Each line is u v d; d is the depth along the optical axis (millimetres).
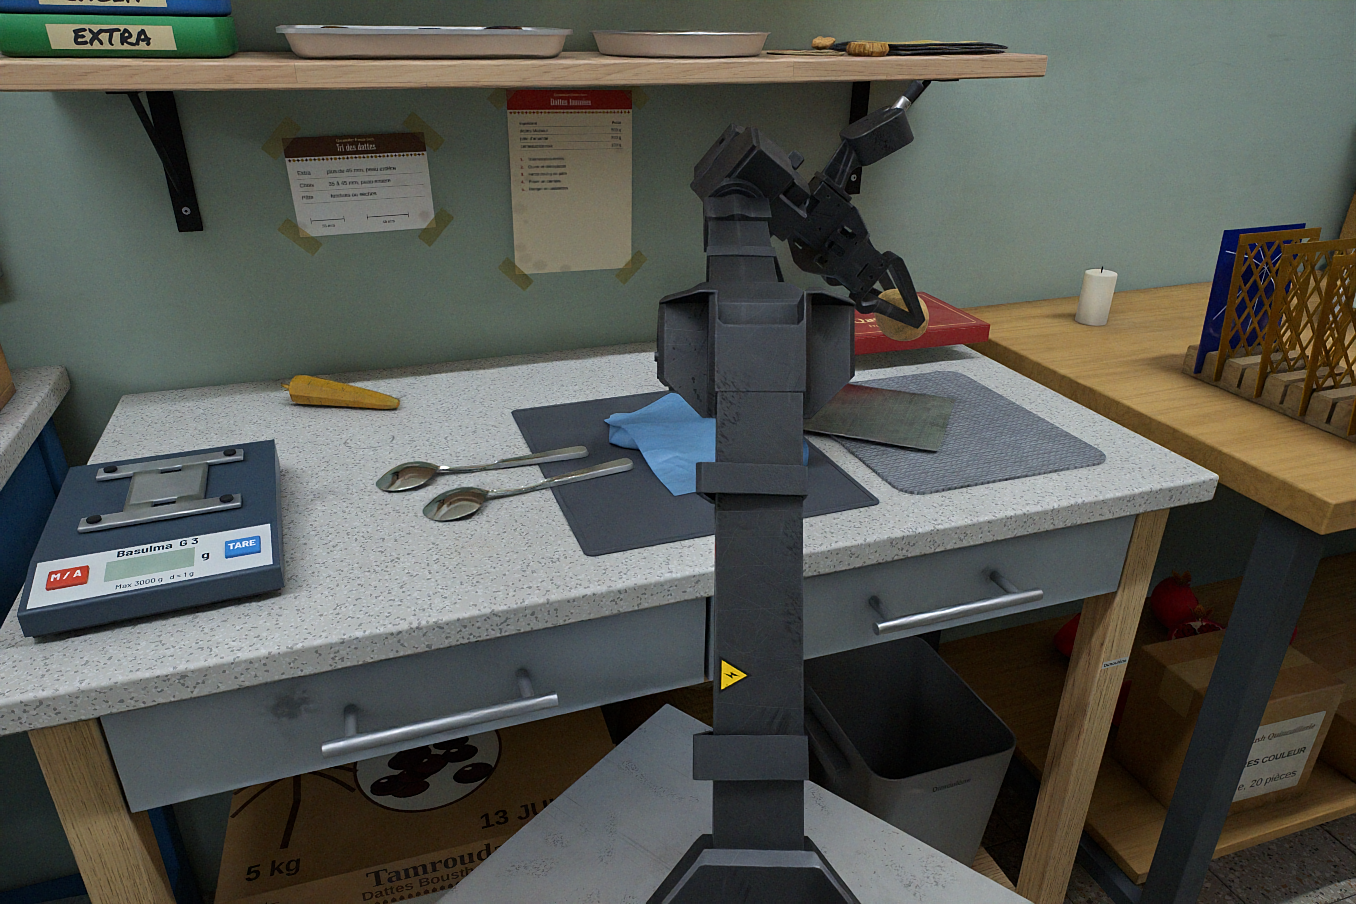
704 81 881
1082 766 1031
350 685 677
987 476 850
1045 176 1315
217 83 754
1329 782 1320
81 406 1026
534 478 848
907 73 945
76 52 756
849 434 920
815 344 448
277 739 676
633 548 735
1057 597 898
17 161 915
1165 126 1347
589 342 1191
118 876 680
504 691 726
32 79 714
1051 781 1066
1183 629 1529
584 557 725
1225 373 1055
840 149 742
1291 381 993
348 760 704
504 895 600
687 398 447
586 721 1068
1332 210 1525
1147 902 1127
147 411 984
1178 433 961
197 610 658
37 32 742
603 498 810
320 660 632
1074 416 988
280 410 989
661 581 701
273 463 792
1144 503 844
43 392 927
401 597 674
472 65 809
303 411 987
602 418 971
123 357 1019
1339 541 1919
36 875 1248
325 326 1075
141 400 1012
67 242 957
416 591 681
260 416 974
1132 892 1174
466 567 711
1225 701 977
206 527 693
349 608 661
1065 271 1397
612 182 1112
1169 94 1326
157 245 985
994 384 1073
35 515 934
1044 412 997
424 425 956
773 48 1112
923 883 611
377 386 1055
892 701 1331
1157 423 985
